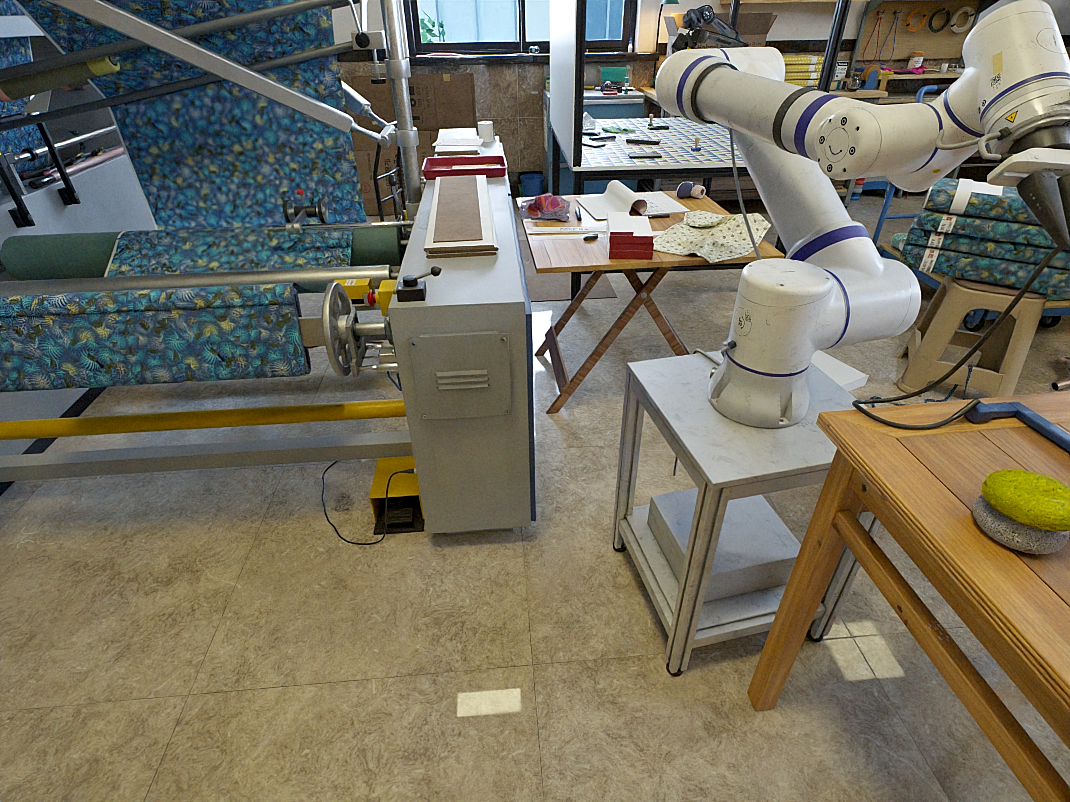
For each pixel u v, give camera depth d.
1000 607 0.597
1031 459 0.789
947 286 2.187
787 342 1.027
